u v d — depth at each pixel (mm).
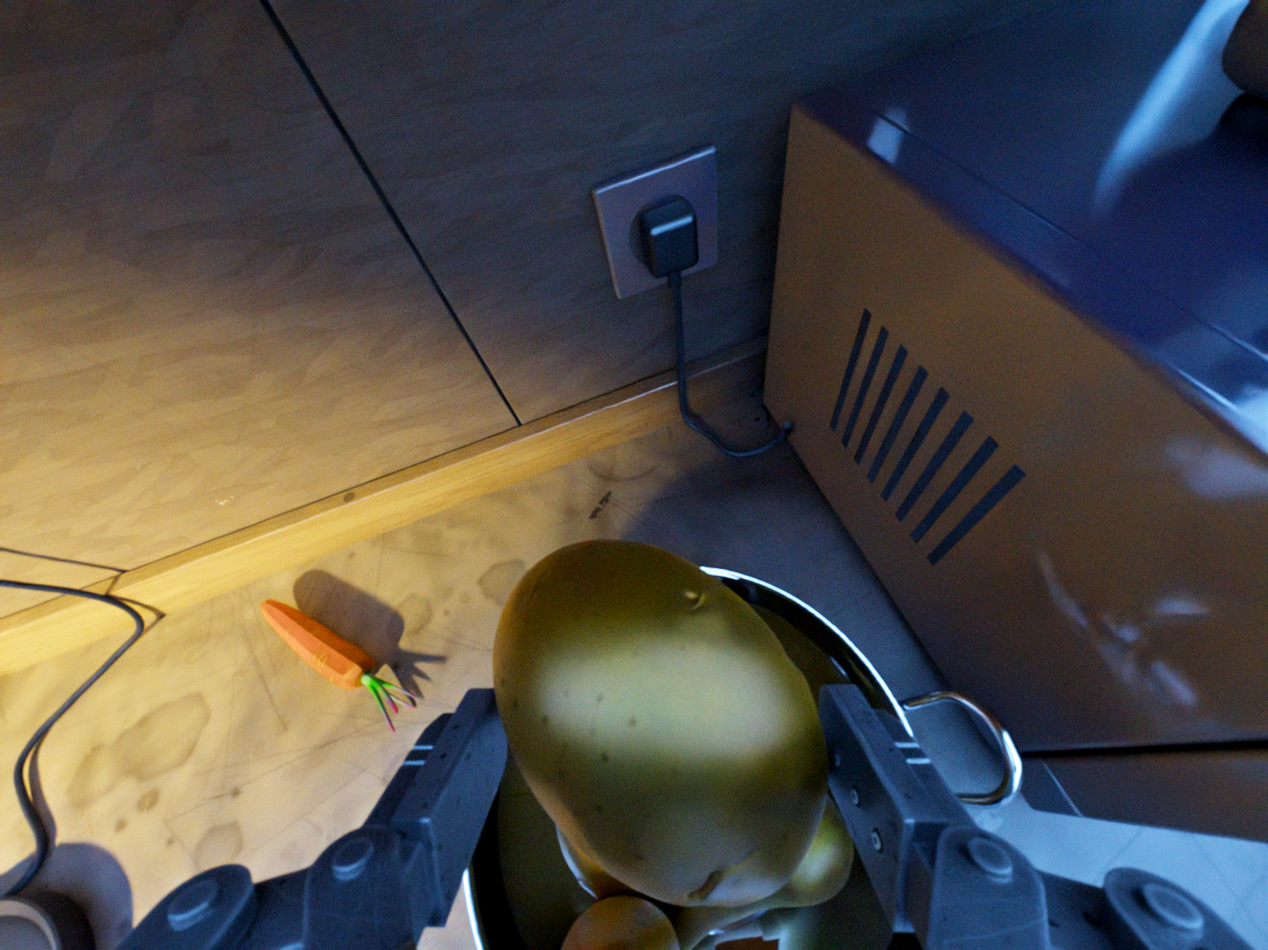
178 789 387
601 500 464
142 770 400
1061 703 230
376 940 60
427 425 418
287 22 210
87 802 394
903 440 274
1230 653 151
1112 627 188
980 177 200
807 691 103
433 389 390
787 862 92
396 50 228
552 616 97
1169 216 171
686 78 275
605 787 84
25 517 362
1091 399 163
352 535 471
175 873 356
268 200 258
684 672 88
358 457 422
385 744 380
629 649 89
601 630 92
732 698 88
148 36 201
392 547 475
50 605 430
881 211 225
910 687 342
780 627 344
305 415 371
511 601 109
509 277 336
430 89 243
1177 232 167
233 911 64
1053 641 220
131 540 413
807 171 269
